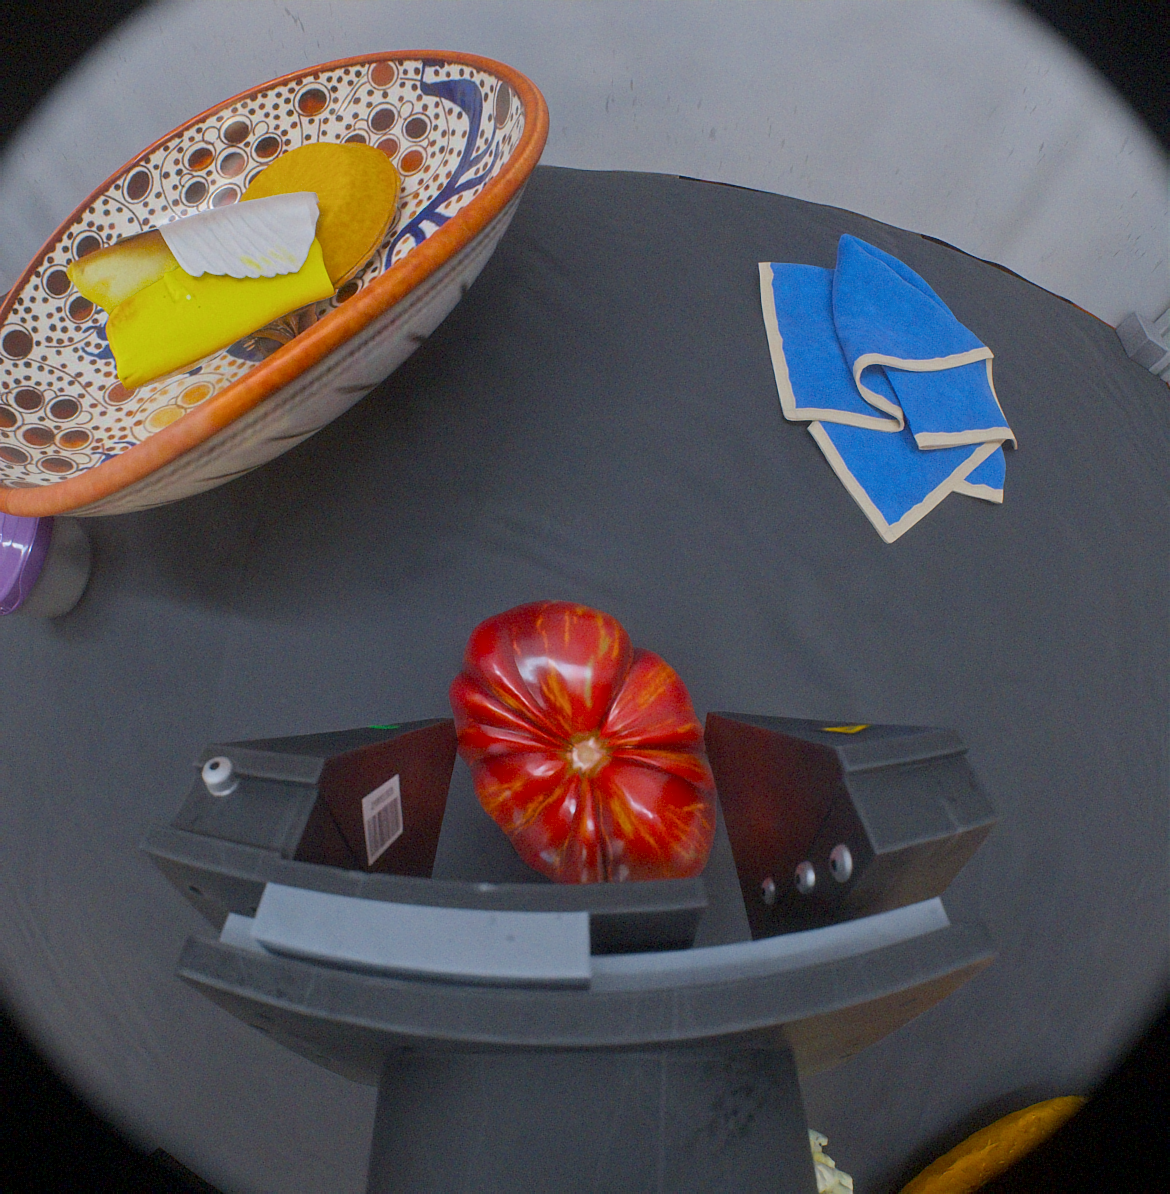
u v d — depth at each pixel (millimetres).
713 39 211
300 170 216
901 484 242
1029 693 211
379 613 224
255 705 211
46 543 180
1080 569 232
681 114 273
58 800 188
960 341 246
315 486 243
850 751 74
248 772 70
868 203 308
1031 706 209
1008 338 287
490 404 256
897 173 273
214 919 62
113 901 174
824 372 255
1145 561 235
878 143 256
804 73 219
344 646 220
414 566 231
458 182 236
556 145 309
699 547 234
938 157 246
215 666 215
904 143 247
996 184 247
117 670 213
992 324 290
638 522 237
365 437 251
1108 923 165
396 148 250
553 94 266
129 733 203
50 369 187
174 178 221
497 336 270
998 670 216
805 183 306
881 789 69
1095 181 196
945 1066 151
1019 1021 154
